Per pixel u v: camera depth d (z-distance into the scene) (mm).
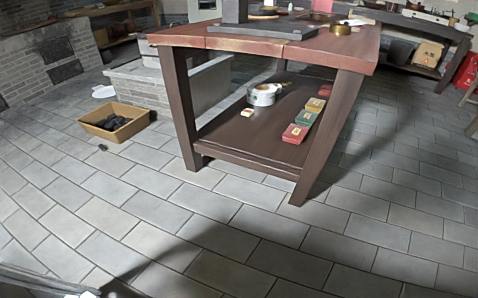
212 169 1219
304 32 536
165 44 627
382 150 1330
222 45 559
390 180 1144
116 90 1519
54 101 1877
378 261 809
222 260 846
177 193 1099
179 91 786
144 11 3416
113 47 3233
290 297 723
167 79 762
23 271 414
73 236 898
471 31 1731
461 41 1525
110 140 1376
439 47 1897
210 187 1128
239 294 738
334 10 1903
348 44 536
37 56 1757
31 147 1368
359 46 529
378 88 2021
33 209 994
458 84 2127
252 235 932
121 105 1523
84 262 809
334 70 2326
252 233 939
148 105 1503
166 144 1373
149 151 1327
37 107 1810
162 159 1276
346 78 503
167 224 969
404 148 1345
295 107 1265
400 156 1288
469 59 1887
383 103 1793
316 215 999
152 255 855
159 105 1444
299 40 527
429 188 1090
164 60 698
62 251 837
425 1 1758
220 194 1100
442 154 1301
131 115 1552
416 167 1214
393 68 2539
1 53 1446
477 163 1230
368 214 990
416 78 2332
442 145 1377
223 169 1218
